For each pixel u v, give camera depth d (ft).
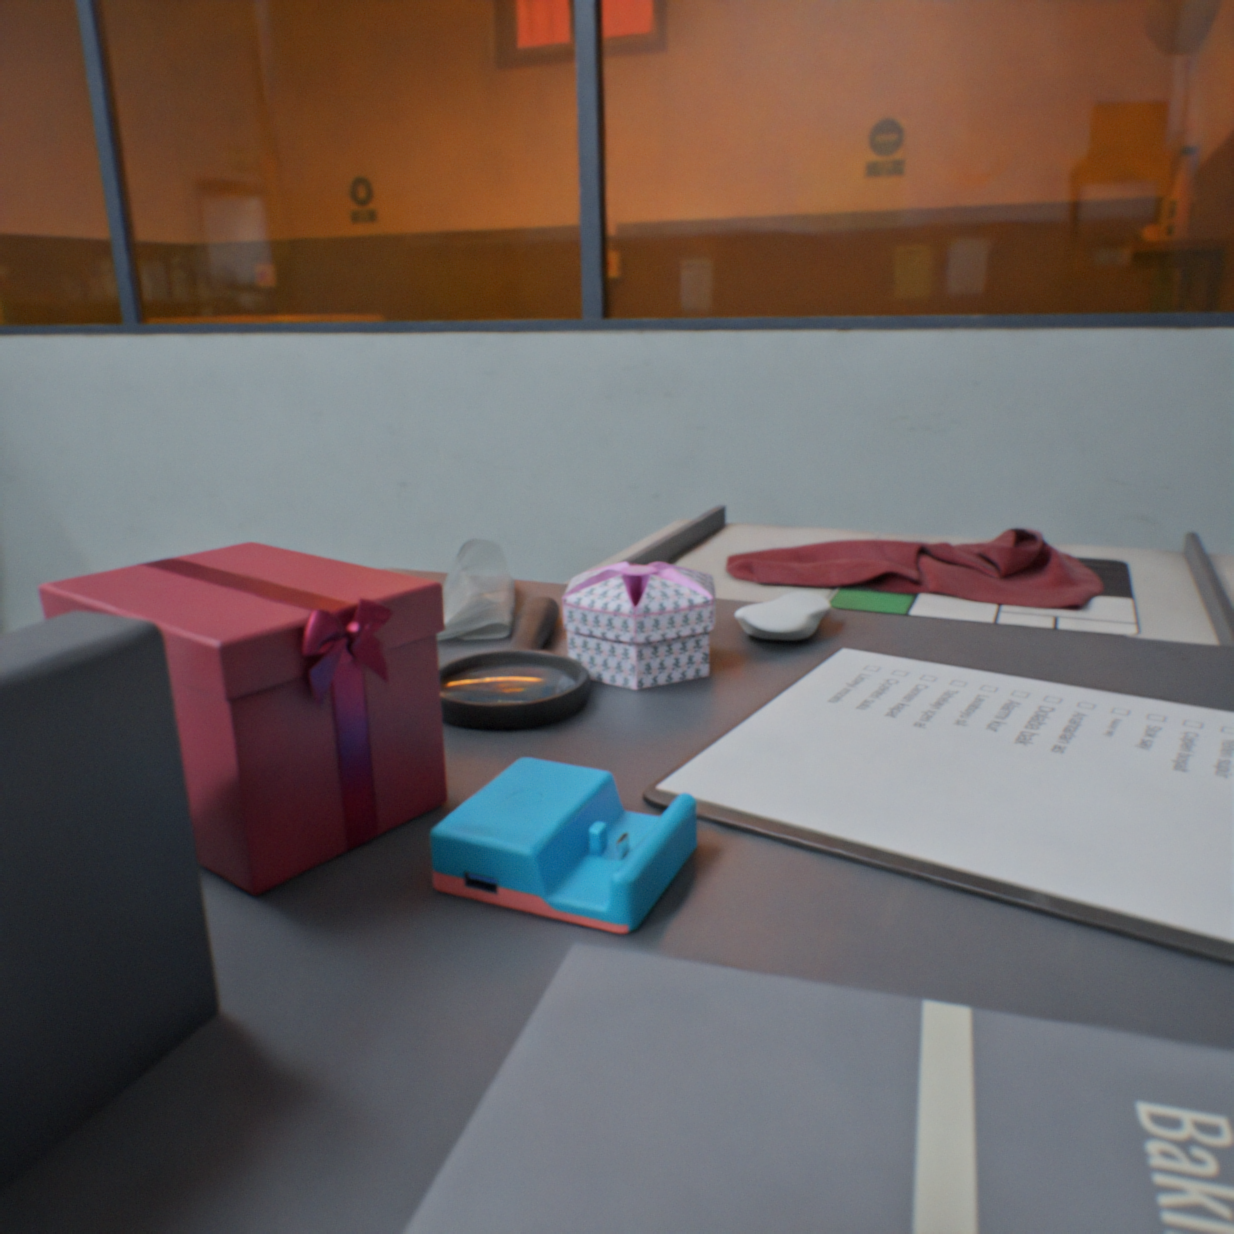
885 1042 0.881
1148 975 1.035
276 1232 0.764
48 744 0.803
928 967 1.054
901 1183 0.740
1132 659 1.935
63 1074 0.845
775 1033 0.894
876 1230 0.703
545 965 1.067
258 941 1.116
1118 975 1.036
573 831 1.214
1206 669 1.877
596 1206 0.725
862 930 1.117
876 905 1.163
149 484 8.309
